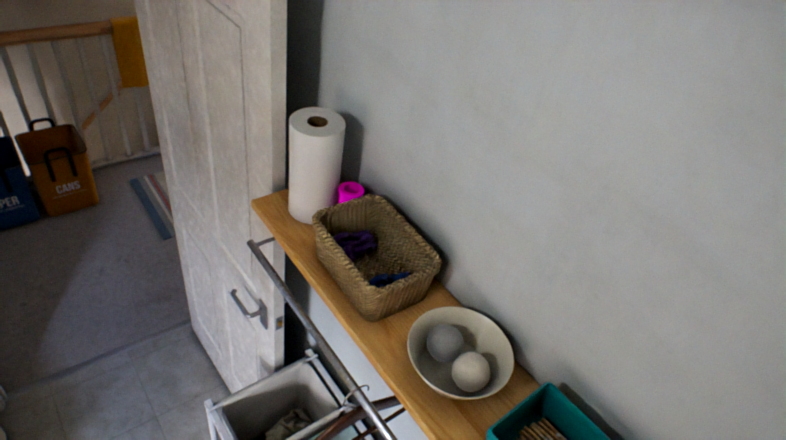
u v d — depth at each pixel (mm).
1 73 3692
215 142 1449
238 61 1153
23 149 3075
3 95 3781
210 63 1285
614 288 743
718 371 656
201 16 1231
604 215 719
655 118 621
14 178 2842
